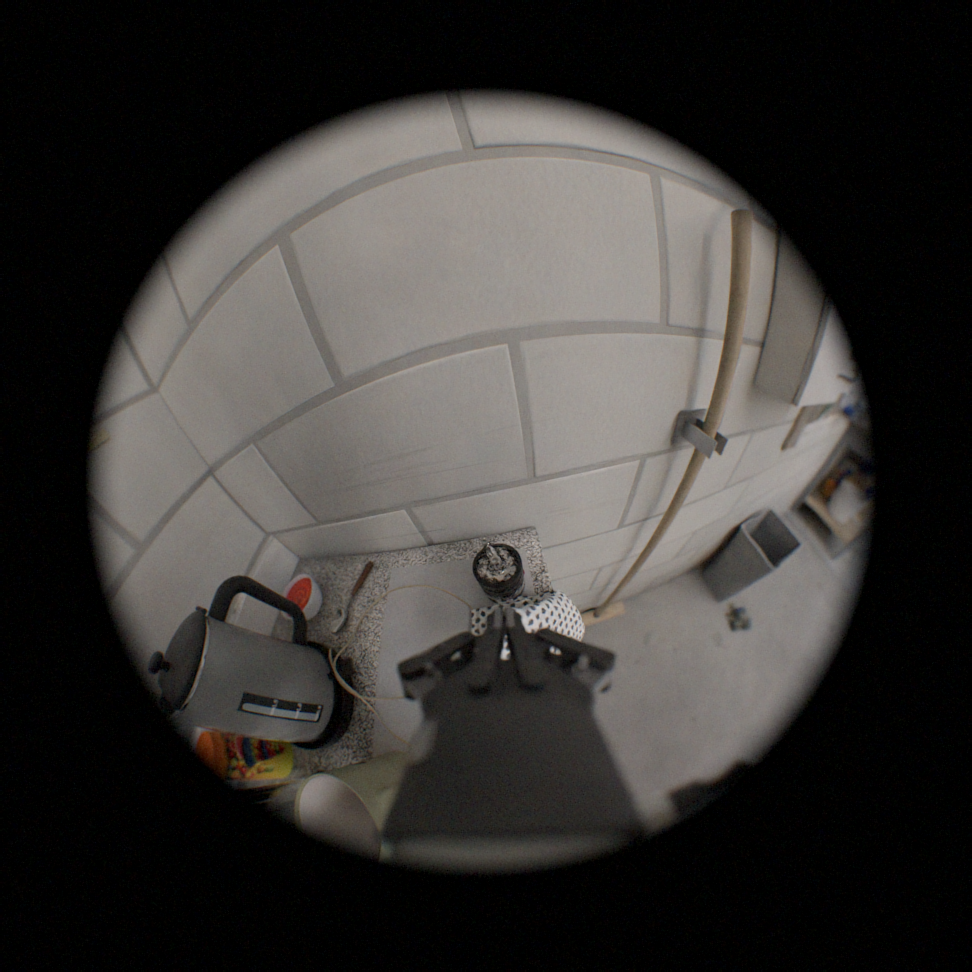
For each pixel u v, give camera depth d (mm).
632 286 146
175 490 159
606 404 242
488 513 355
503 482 315
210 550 212
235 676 83
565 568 524
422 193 87
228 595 136
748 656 402
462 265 141
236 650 103
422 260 133
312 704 138
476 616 269
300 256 102
